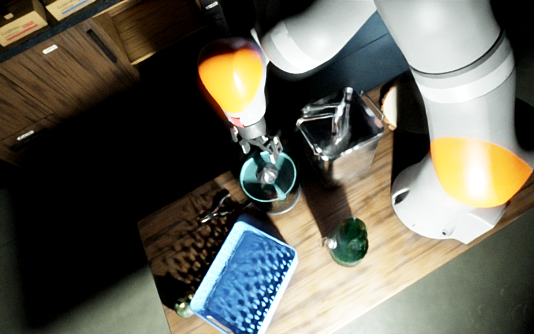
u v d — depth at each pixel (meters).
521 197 0.911
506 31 0.421
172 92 2.157
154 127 2.209
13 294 1.852
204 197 1.084
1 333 1.764
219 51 0.583
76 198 2.066
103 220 1.962
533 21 2.046
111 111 1.941
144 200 1.973
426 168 0.786
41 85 1.604
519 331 1.374
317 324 0.861
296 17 0.458
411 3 0.335
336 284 0.896
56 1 1.358
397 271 0.883
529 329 1.371
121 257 1.836
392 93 1.114
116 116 1.990
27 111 1.677
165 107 2.226
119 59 1.698
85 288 1.793
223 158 2.005
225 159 1.999
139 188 2.016
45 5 1.358
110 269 1.816
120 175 2.084
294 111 2.065
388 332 1.455
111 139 2.217
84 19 1.441
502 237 1.542
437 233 0.879
